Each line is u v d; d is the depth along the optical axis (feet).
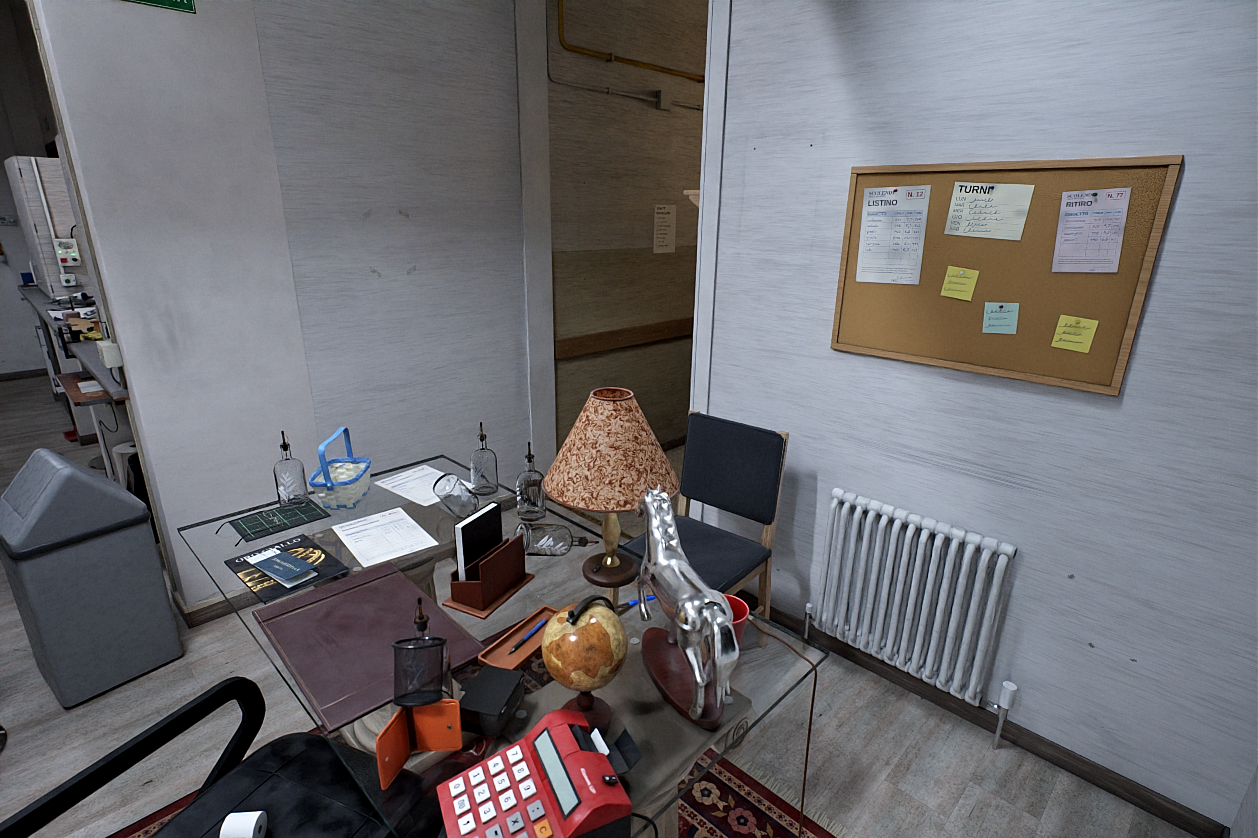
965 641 6.761
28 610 7.013
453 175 9.951
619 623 3.781
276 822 4.052
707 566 7.406
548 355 12.067
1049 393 6.087
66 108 6.725
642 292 13.576
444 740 3.725
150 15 7.020
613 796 3.129
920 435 7.042
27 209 14.324
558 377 12.459
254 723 4.769
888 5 6.327
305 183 8.501
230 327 8.272
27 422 16.783
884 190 6.703
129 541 7.433
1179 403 5.430
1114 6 5.171
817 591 8.457
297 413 9.121
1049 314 5.918
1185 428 5.439
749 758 6.803
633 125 12.313
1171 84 5.038
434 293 10.189
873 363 7.237
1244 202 4.898
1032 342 6.064
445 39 9.370
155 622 7.829
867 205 6.860
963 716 7.366
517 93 10.379
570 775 3.230
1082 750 6.580
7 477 13.439
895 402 7.158
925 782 6.546
